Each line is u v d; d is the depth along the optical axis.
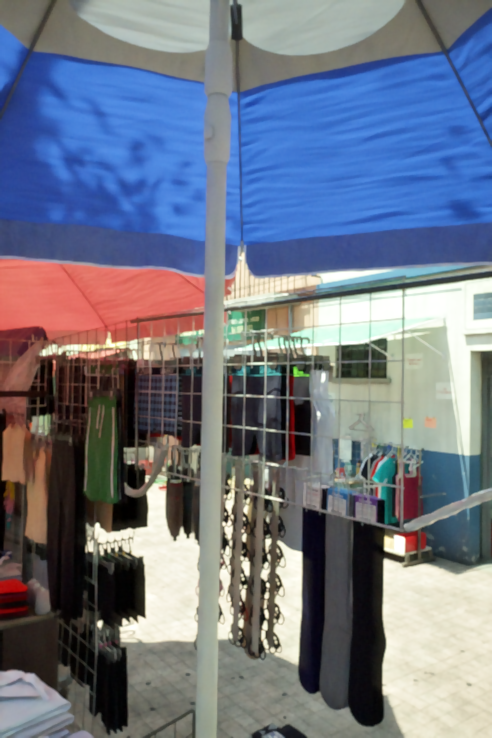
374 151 1.400
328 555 1.647
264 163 1.510
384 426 7.185
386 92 1.276
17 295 3.893
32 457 3.075
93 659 2.819
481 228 1.487
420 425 6.755
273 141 1.448
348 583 1.594
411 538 6.226
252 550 1.953
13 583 2.572
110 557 2.851
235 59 1.296
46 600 2.542
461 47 1.152
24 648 2.450
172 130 1.406
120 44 1.208
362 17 1.175
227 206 1.639
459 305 6.388
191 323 3.617
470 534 6.230
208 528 0.740
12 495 3.206
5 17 1.111
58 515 2.782
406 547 6.177
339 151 1.414
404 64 1.218
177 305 3.584
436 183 1.423
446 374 6.495
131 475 2.807
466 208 1.460
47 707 1.728
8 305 3.962
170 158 1.466
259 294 9.332
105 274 3.579
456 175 1.401
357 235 1.595
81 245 1.588
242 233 1.723
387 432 7.144
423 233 1.533
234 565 2.021
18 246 1.515
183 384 2.216
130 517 2.786
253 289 8.664
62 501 2.761
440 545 6.490
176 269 1.672
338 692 1.603
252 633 1.836
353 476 7.186
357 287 7.620
